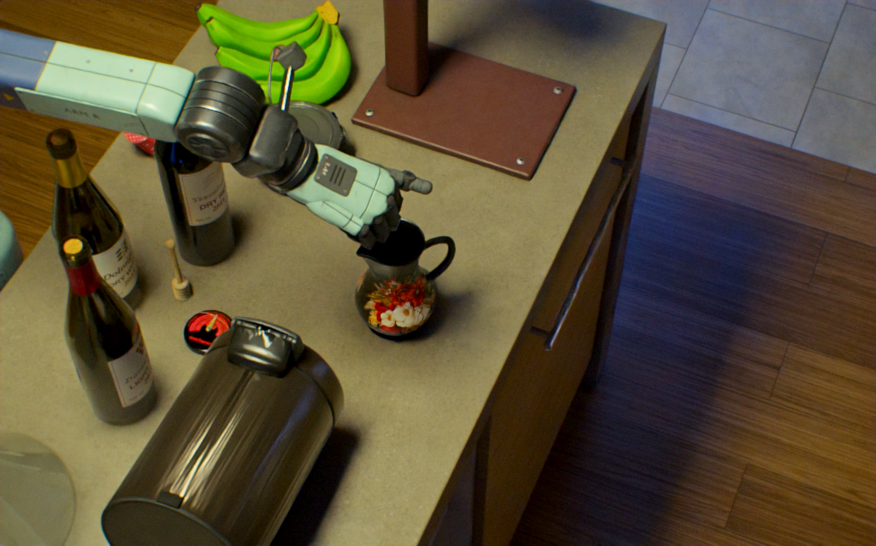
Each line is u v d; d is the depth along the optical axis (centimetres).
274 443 148.2
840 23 337.7
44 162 311.7
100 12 338.7
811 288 293.1
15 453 165.4
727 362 282.6
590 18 207.3
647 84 209.6
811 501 264.9
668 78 327.2
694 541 260.1
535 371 208.8
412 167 190.8
